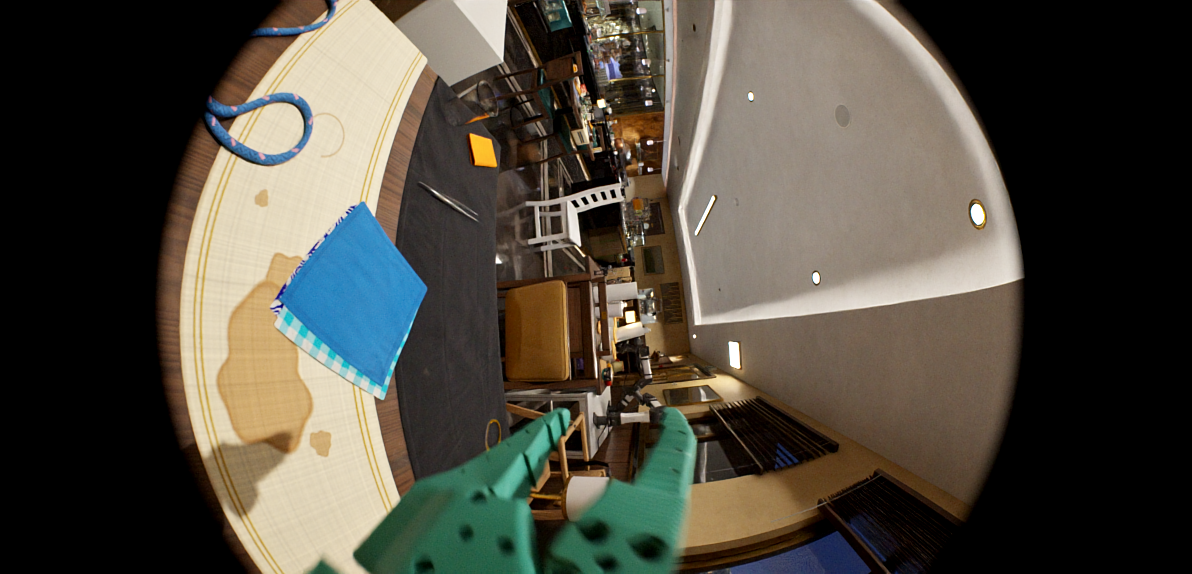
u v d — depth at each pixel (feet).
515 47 7.641
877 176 2.638
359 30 0.393
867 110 2.113
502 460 0.238
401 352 0.949
